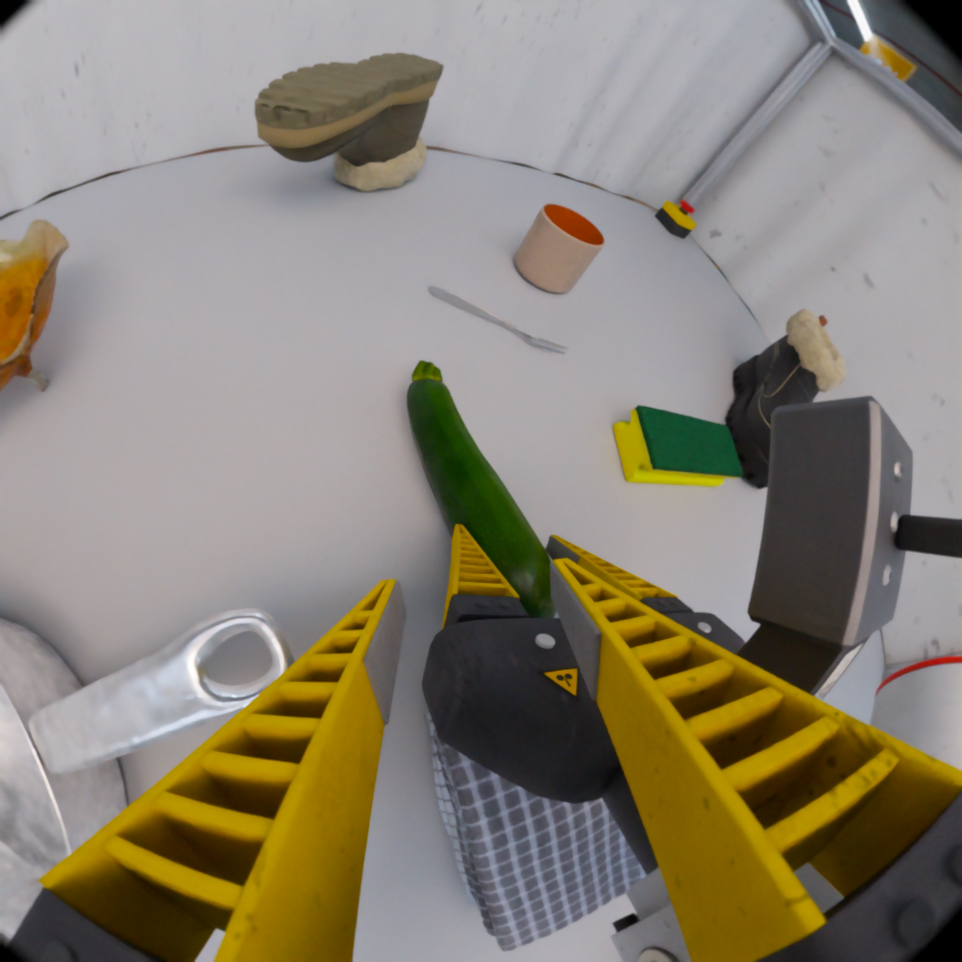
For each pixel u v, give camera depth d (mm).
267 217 307
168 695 82
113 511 179
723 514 363
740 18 201
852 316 464
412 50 294
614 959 146
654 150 547
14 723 95
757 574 56
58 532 158
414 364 294
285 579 208
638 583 169
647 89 401
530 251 354
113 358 208
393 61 235
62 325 195
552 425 318
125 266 234
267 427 237
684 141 528
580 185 599
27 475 156
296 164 358
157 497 194
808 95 296
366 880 149
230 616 94
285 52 240
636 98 422
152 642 165
